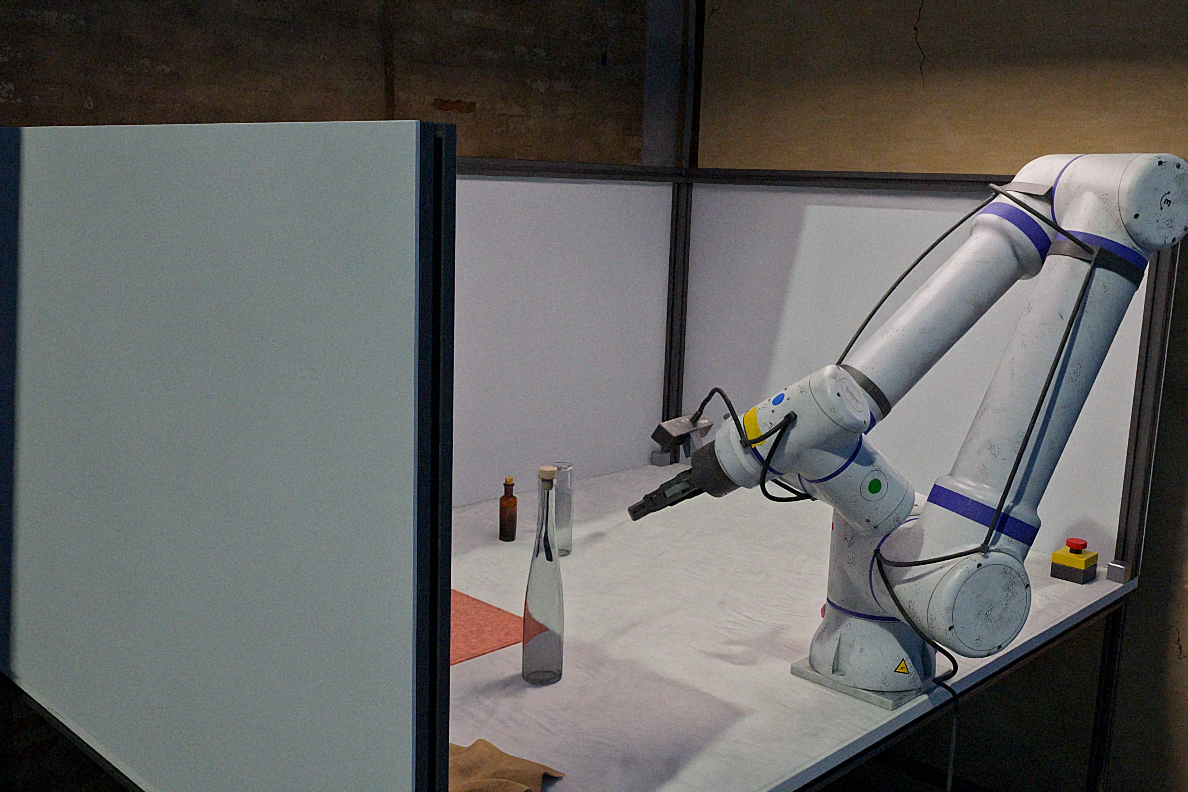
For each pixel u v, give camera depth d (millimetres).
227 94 2558
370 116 2838
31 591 1717
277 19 2618
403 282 1012
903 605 1690
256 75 2604
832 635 1857
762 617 2150
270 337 1175
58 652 1668
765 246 3037
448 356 1041
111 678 1545
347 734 1152
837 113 2994
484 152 3213
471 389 2777
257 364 1199
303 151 1099
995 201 1803
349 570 1119
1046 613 2222
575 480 3081
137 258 1363
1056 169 1749
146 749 1491
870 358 1734
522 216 2811
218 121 2552
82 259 1470
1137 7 2473
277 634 1228
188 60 2483
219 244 1227
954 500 1657
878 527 1601
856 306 2868
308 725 1203
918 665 1819
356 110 2806
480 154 3203
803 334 2984
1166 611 2563
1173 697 2572
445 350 1038
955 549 1639
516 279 2828
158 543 1404
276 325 1165
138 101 2427
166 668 1425
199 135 1232
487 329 2785
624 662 1926
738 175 3035
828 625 1873
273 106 2643
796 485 1686
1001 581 1628
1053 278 1669
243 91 2585
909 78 2847
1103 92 2539
